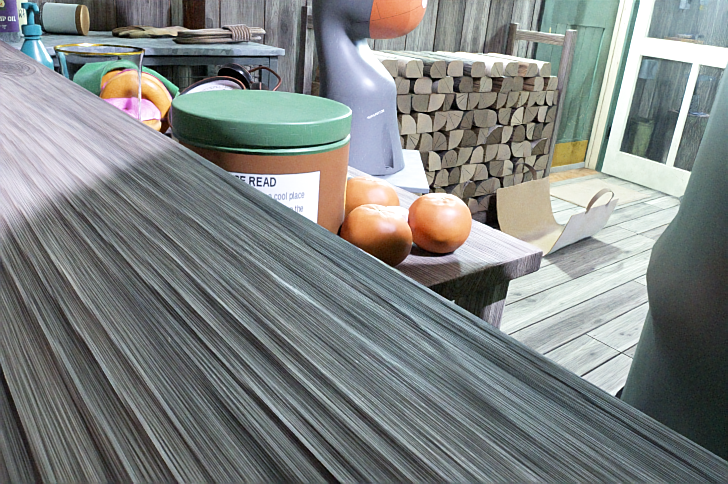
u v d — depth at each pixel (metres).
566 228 2.585
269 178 0.447
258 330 0.109
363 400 0.093
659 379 0.233
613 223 3.244
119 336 0.103
